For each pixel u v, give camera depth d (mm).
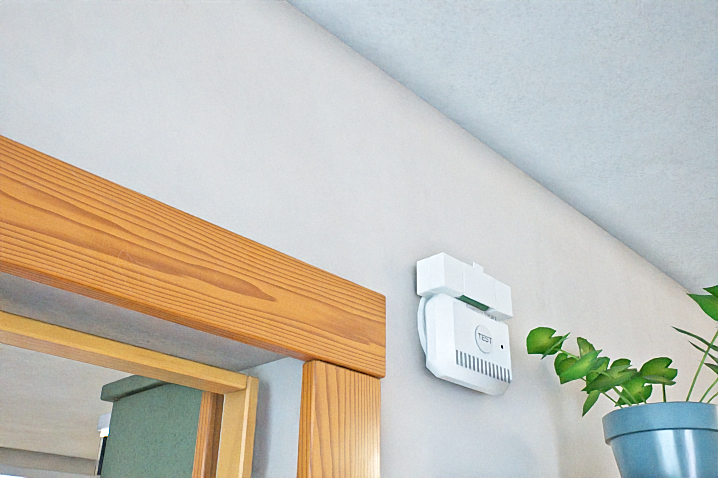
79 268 419
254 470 568
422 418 636
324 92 677
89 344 473
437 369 636
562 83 778
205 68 571
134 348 496
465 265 690
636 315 1080
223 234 507
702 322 1304
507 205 881
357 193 667
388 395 612
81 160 463
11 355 1762
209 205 531
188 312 465
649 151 894
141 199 465
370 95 732
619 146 885
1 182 400
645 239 1116
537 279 879
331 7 683
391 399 614
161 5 556
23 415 2400
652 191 983
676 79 768
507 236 856
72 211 426
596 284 1006
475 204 823
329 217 627
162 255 464
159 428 844
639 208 1027
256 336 501
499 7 678
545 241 928
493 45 726
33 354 1750
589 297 975
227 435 556
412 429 622
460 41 721
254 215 561
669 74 761
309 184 620
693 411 655
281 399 574
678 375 1133
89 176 442
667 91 787
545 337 730
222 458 550
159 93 528
